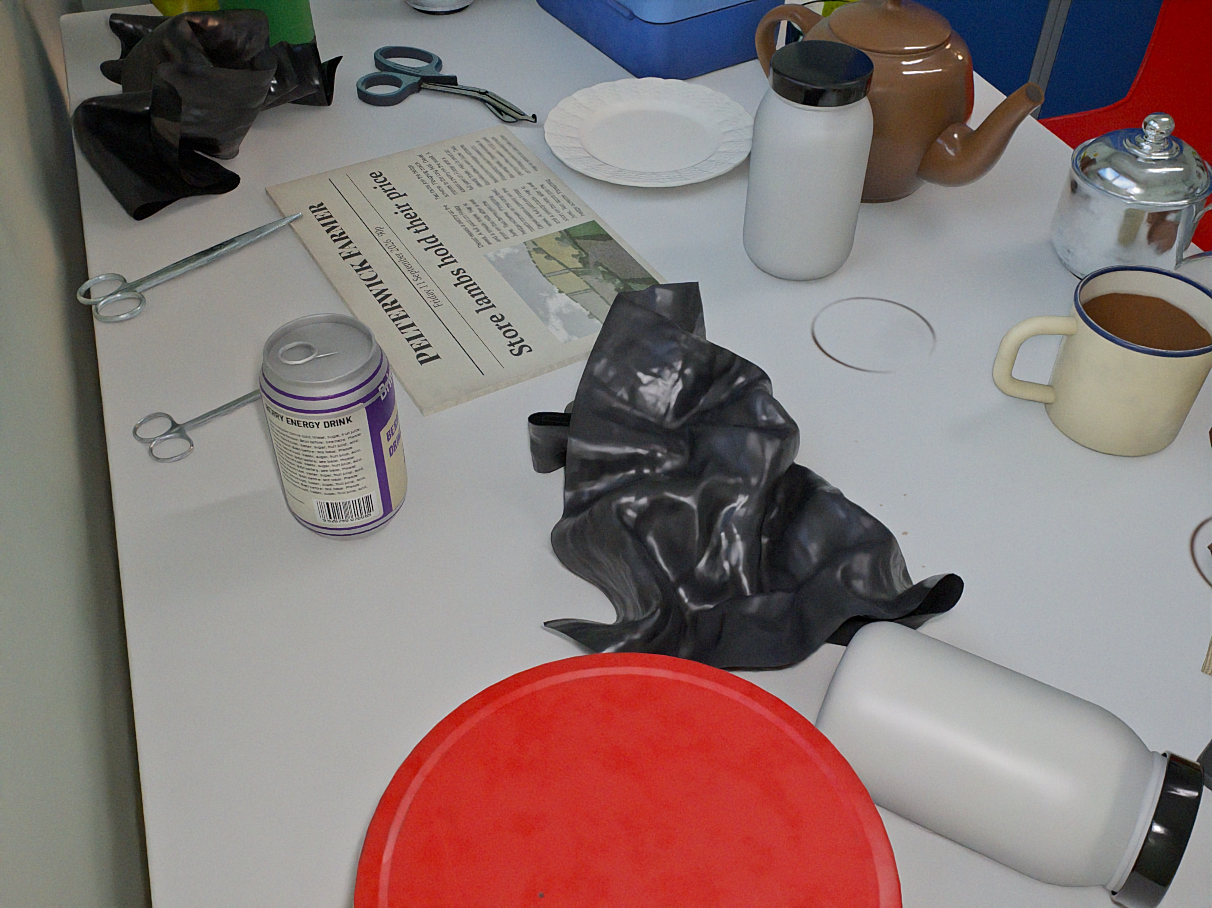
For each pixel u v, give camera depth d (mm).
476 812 445
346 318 622
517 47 1102
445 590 639
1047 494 694
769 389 673
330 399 589
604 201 916
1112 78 2085
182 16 926
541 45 1105
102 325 800
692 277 845
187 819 542
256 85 892
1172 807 473
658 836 438
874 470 707
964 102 863
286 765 562
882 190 895
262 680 597
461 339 783
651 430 660
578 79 1058
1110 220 790
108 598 722
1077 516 681
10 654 469
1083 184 795
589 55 1091
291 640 614
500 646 612
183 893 518
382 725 578
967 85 862
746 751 464
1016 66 1994
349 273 835
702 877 427
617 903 420
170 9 1086
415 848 434
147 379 761
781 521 650
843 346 791
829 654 610
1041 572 651
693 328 716
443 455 713
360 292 819
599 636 564
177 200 911
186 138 897
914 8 859
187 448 716
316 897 516
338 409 592
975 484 699
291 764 563
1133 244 793
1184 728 581
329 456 610
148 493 689
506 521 675
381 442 623
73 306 888
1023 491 695
